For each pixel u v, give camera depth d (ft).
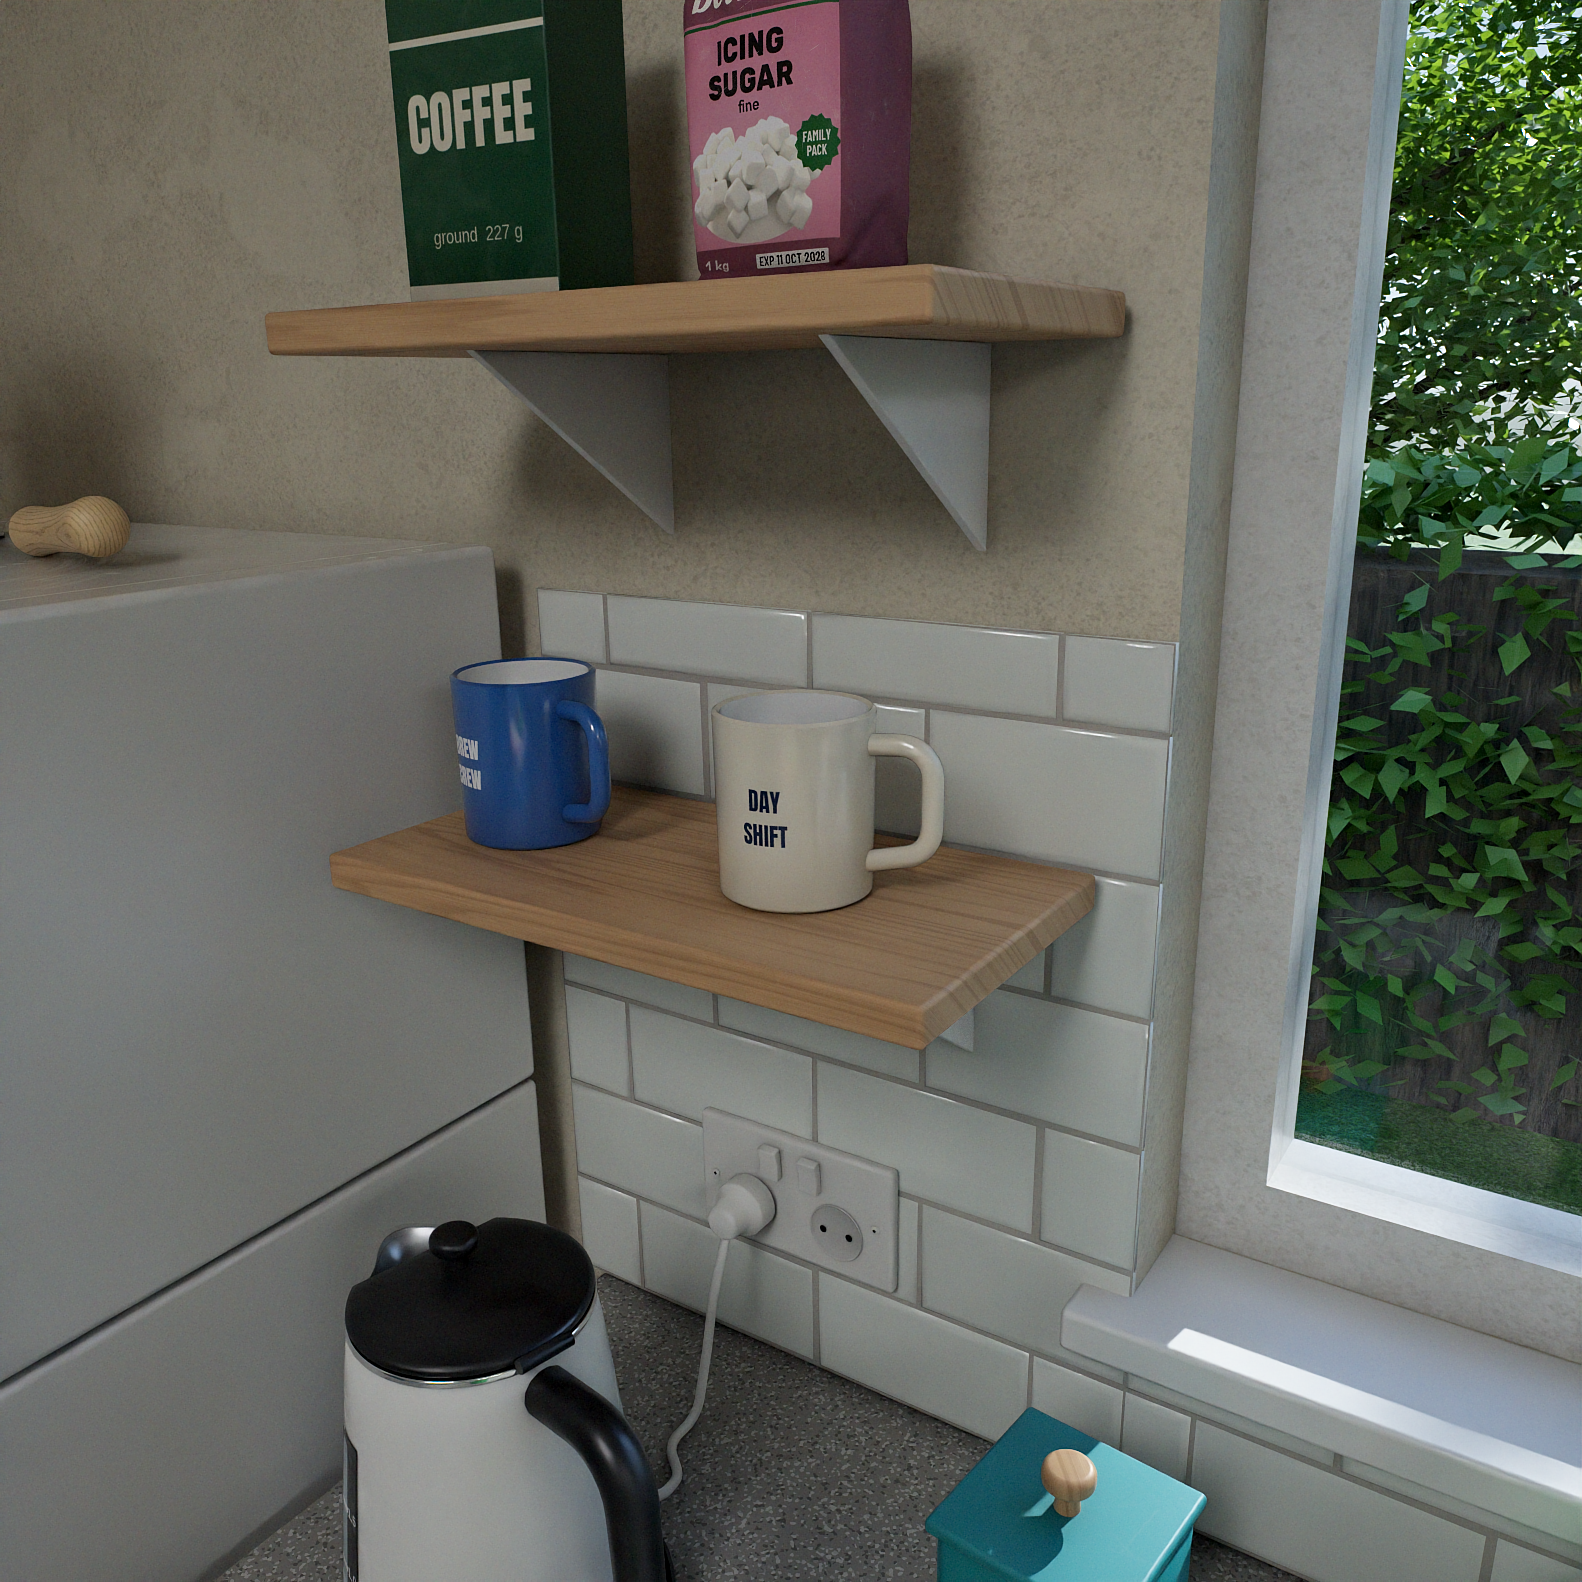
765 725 2.025
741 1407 2.868
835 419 2.378
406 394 2.953
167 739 2.230
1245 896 2.418
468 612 2.738
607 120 2.172
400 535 3.076
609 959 2.090
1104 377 2.097
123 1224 2.294
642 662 2.744
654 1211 3.143
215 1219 2.447
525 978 3.044
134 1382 2.356
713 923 2.083
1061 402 2.145
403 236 2.842
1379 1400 2.214
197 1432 2.482
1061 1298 2.560
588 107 2.126
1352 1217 2.456
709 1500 2.627
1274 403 2.184
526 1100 3.106
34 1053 2.120
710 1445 2.765
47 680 2.051
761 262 1.897
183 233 3.237
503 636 2.972
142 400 3.494
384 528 3.100
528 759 2.373
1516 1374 2.266
